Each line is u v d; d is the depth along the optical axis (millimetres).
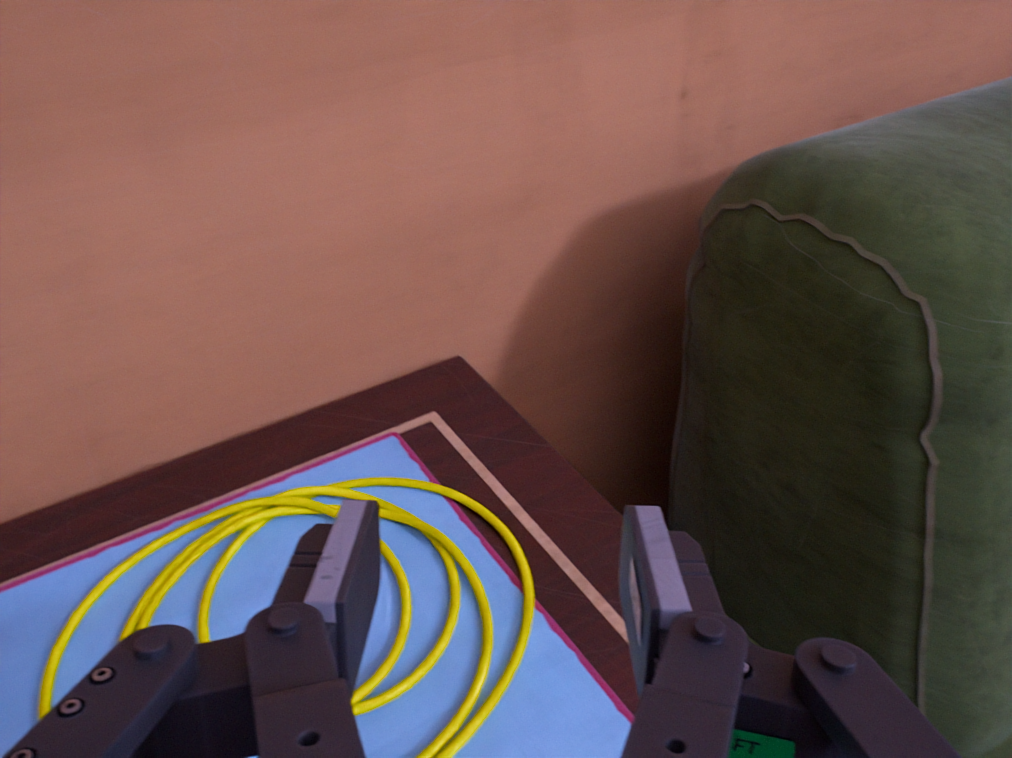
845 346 438
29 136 365
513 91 492
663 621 143
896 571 465
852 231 432
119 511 445
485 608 394
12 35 343
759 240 469
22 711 355
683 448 590
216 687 128
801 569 513
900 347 416
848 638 507
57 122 368
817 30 611
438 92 465
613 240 606
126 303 428
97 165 386
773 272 464
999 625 470
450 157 491
